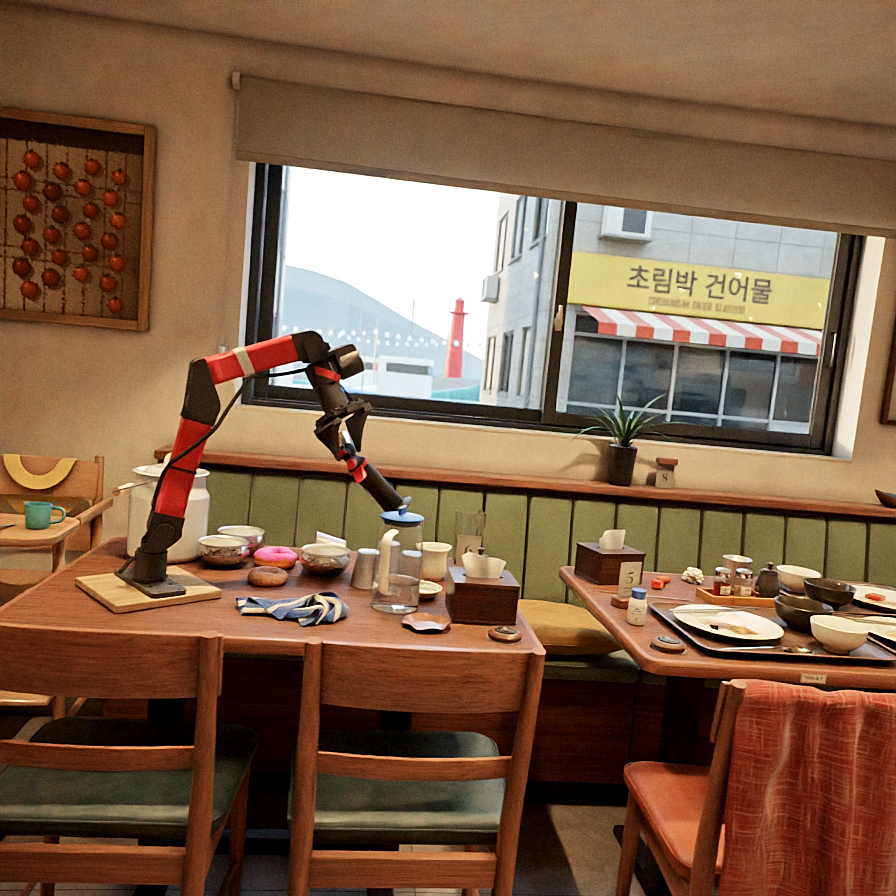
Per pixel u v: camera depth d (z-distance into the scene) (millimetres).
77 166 2344
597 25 2053
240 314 2444
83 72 2327
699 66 2245
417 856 1293
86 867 1239
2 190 2331
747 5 1887
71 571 1645
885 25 1932
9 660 1156
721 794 1204
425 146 2381
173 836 1275
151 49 2338
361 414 1637
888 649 1583
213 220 2406
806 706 1160
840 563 2589
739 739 1174
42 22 2303
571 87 2471
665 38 2091
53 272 2368
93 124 2322
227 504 2375
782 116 2548
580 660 2186
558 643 2155
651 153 2457
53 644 1145
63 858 1234
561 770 2222
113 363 2421
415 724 2164
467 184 2404
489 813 1359
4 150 2320
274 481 2397
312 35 2287
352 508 2418
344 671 1200
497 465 2576
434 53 2325
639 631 1591
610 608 1740
